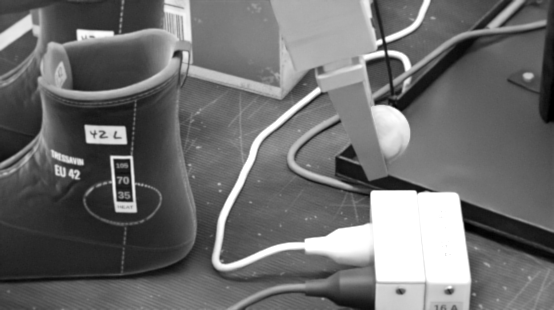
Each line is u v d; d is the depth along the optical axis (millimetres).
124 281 1210
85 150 1134
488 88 1412
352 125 881
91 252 1194
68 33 1240
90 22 1231
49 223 1178
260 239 1253
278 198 1300
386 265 1118
